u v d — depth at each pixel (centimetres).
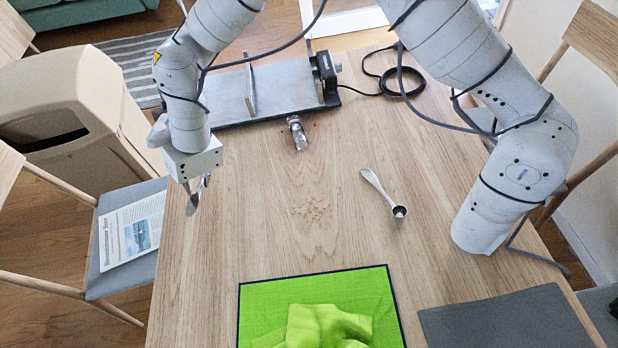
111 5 268.0
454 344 57.4
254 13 43.9
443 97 92.1
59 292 96.5
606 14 88.3
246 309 65.0
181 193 84.1
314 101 93.9
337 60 107.6
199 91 51.5
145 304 145.4
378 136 86.9
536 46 136.2
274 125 94.0
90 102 118.6
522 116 44.7
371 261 67.9
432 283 63.9
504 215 51.8
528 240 66.4
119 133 131.3
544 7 128.2
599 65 93.5
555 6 123.0
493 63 38.9
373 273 66.0
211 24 44.0
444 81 42.2
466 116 44.8
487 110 125.2
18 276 86.7
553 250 137.1
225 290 68.2
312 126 92.0
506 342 56.6
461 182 75.9
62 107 114.0
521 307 59.4
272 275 68.8
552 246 138.0
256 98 97.8
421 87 93.6
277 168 84.9
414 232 70.3
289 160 86.0
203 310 66.4
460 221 62.6
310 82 98.9
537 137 40.7
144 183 125.5
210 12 43.1
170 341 63.8
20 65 126.2
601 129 113.7
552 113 42.4
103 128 122.4
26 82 117.9
